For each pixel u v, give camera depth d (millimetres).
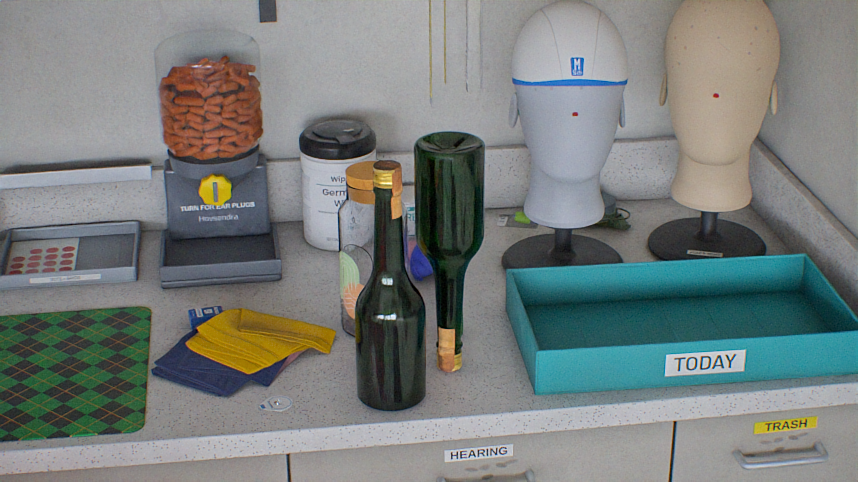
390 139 2200
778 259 1957
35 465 1639
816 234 2001
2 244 2143
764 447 1815
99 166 2149
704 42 1892
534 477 1762
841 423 1818
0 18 2033
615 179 2261
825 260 1975
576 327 1889
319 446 1683
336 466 1733
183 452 1660
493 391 1748
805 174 2077
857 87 1877
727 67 1888
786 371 1764
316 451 1720
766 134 2222
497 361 1815
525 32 1895
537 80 1860
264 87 2136
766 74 1919
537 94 1870
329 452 1724
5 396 1734
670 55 1945
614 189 2268
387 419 1691
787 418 1802
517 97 1939
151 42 2082
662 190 2281
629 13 2170
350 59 2137
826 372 1772
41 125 2109
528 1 2139
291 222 2210
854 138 1898
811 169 2053
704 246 2078
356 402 1726
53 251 2110
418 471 1753
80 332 1884
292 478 1732
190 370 1780
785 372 1765
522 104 1916
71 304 1963
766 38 1906
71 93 2096
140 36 2075
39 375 1781
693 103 1933
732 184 2023
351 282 1836
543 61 1850
